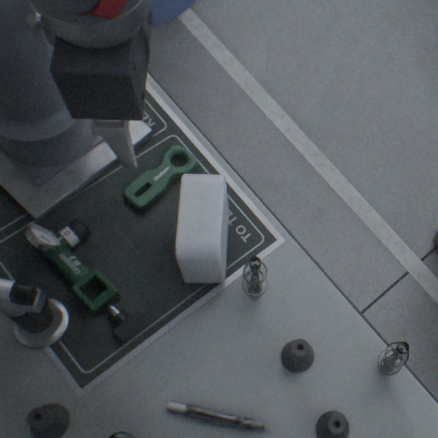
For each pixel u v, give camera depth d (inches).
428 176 80.41
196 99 78.36
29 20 16.82
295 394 33.07
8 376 30.83
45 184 34.30
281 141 78.34
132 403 31.42
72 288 32.02
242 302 34.41
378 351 34.79
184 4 81.91
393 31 88.43
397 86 84.91
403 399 34.04
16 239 33.41
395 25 88.91
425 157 81.42
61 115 32.81
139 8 17.53
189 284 34.23
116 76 18.07
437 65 87.58
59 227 34.08
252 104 79.59
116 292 32.40
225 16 84.00
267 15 85.37
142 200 34.94
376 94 83.76
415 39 88.62
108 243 34.25
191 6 83.59
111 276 33.60
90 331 32.34
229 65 81.15
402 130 82.35
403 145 81.49
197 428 31.54
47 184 34.32
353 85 83.62
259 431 32.04
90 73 17.88
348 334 34.84
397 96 84.28
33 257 33.22
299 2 87.26
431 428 33.72
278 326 34.28
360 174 78.66
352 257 74.18
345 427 31.01
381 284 73.57
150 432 31.07
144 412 31.36
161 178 35.65
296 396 33.04
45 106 31.65
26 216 33.98
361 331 35.04
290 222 74.40
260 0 86.12
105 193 35.30
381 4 89.91
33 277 32.83
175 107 38.22
